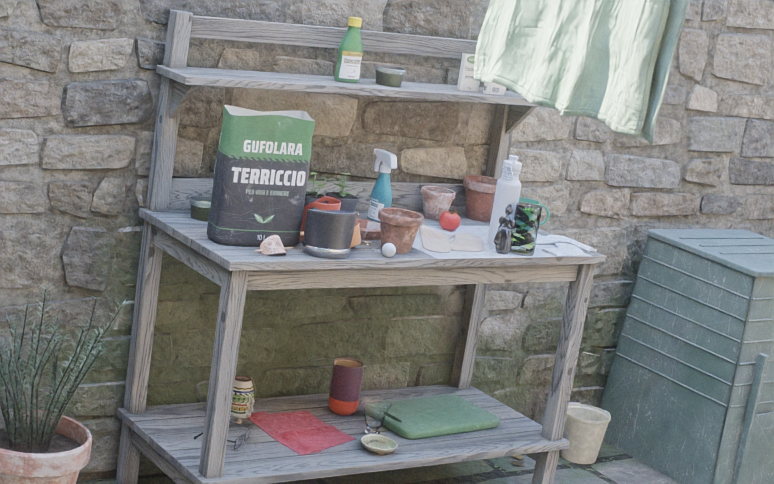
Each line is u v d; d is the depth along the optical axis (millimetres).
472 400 4952
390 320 4901
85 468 4381
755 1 5489
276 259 3893
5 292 4096
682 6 2284
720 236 5428
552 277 4509
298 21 4402
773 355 5078
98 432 4375
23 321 4144
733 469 5086
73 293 4219
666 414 5225
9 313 4107
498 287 5139
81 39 4024
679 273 5212
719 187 5654
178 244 4103
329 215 3948
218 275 3916
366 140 4658
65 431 4088
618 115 2370
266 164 3939
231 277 3835
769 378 5093
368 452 4339
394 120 4690
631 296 5398
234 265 3807
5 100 3936
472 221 4761
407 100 4706
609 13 2379
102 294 4273
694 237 5302
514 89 2573
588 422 5145
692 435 5119
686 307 5177
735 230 5596
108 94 4101
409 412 4653
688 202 5555
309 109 4497
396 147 4729
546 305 5293
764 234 5869
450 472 4936
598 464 5222
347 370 4558
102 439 4387
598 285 5408
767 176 5786
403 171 4773
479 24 4778
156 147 4186
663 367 5250
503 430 4705
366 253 4112
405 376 4998
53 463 3815
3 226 4040
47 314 4176
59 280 4182
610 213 5341
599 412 5291
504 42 2580
